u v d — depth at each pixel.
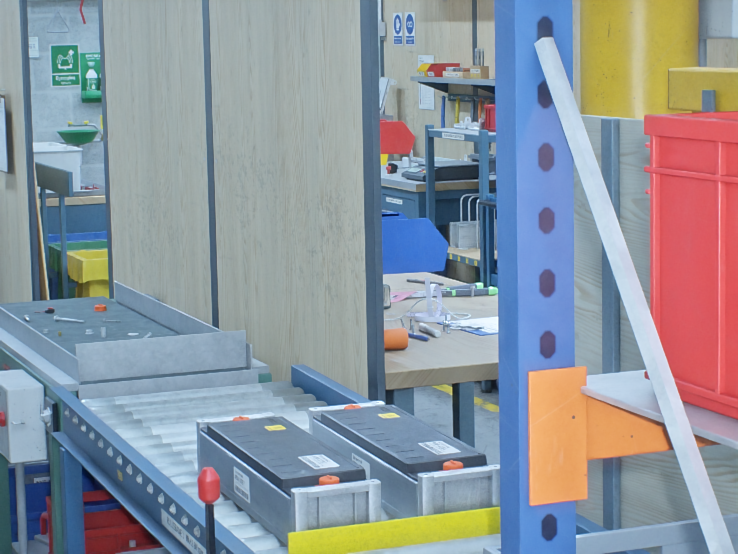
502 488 1.575
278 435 3.428
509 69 1.511
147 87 5.827
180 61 5.481
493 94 10.032
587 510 3.424
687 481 1.333
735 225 1.390
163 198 5.745
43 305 5.636
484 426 7.914
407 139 4.401
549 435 1.544
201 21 5.266
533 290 1.528
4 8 7.756
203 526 3.173
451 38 10.474
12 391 4.461
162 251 5.796
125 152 6.124
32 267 7.583
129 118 6.050
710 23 3.948
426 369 4.267
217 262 5.280
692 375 1.460
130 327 5.192
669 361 1.490
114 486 3.805
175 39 5.513
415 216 9.165
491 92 9.897
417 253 4.418
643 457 3.223
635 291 1.397
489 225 8.463
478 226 9.030
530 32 1.501
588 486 3.414
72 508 4.143
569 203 1.531
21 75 7.536
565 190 1.528
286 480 3.145
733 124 1.373
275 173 4.774
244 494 3.331
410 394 4.276
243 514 3.321
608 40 3.881
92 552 4.742
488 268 8.493
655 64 3.863
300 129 4.582
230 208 5.137
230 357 4.532
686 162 1.447
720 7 3.909
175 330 5.105
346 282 4.366
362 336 4.295
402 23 11.083
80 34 12.665
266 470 3.214
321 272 4.514
